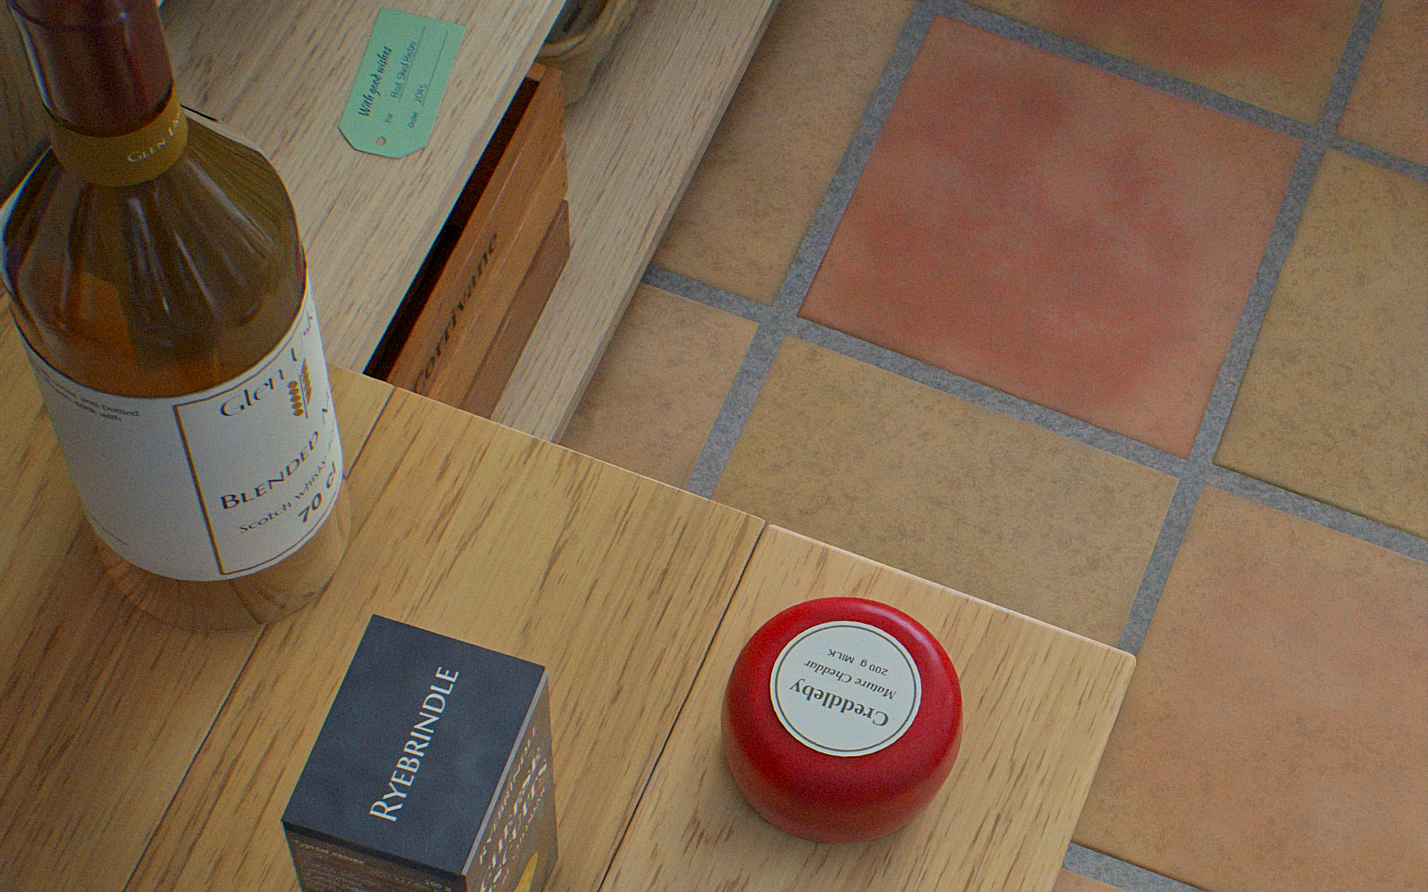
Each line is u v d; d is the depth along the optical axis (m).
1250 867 1.874
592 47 1.872
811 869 0.916
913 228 2.055
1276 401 2.031
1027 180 2.085
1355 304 2.075
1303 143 2.134
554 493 0.962
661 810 0.918
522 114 1.763
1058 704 0.953
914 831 0.926
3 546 0.928
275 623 0.929
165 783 0.901
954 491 1.966
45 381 0.806
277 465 0.849
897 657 0.900
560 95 1.744
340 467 0.906
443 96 1.502
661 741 0.929
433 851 0.757
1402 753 1.924
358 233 1.460
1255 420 2.022
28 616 0.919
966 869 0.923
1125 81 2.135
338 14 1.516
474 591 0.943
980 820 0.931
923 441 1.980
